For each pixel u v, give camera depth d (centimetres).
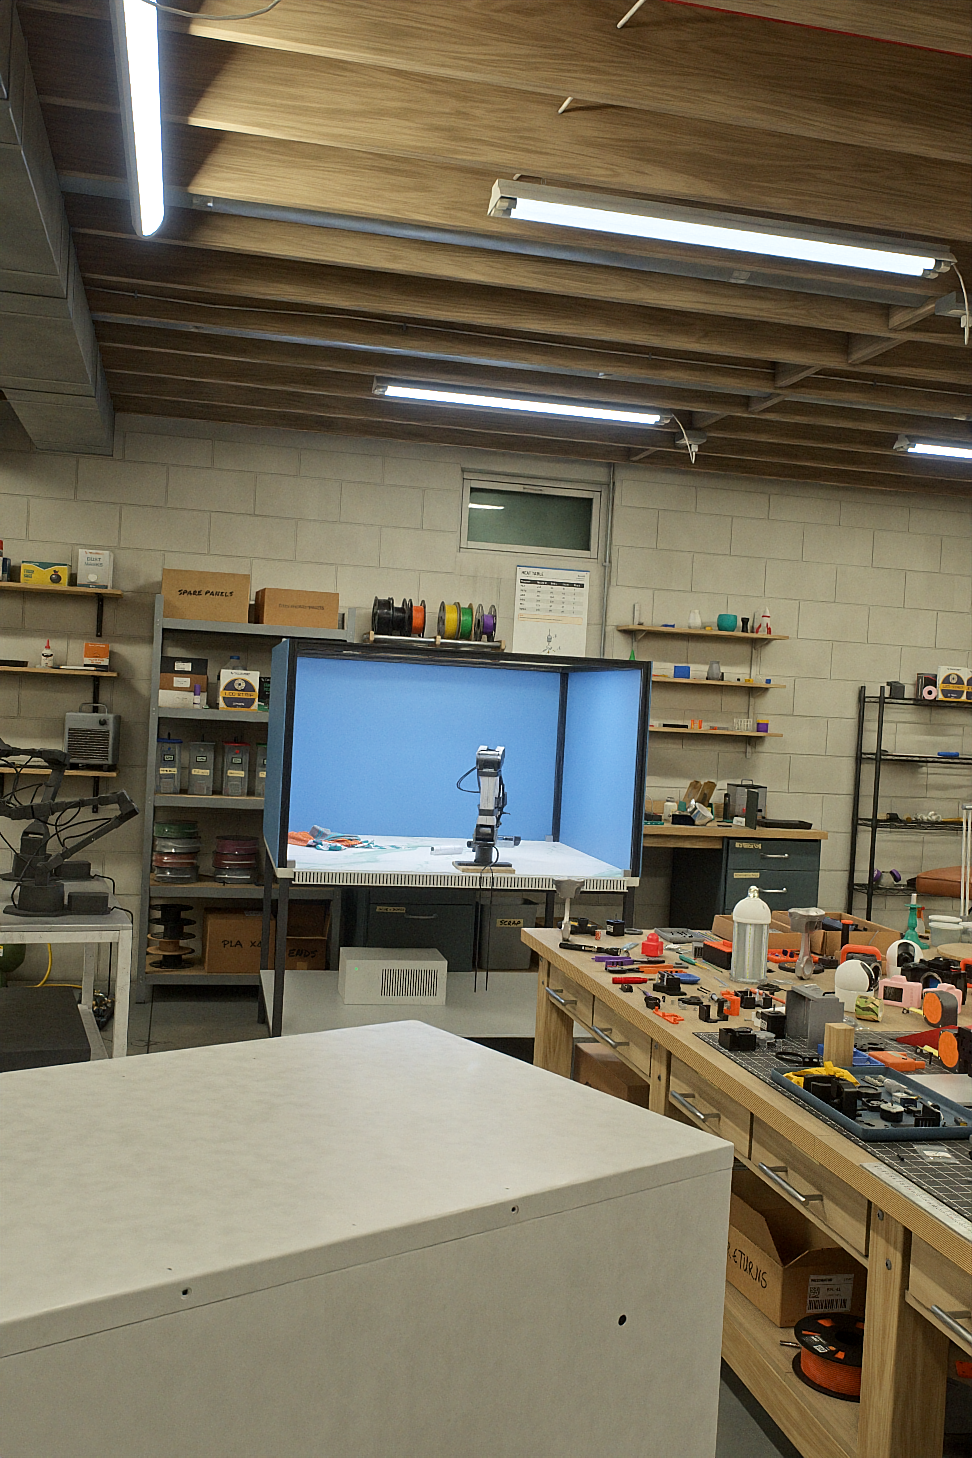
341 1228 116.6
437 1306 121.3
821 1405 229.3
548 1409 130.6
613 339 433.5
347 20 249.1
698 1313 143.6
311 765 561.6
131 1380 103.0
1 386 460.2
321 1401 114.0
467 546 664.0
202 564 623.4
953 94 278.5
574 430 598.2
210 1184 125.3
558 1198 129.9
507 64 256.4
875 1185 187.6
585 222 327.4
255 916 603.9
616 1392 136.4
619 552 670.6
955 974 306.9
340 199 330.1
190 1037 528.6
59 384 452.2
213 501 623.6
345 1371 115.4
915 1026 284.3
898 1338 188.9
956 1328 168.1
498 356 464.9
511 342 465.8
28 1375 97.9
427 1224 120.0
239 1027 548.5
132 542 615.8
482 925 614.4
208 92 282.8
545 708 582.2
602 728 527.0
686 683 681.3
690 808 618.7
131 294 435.2
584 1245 132.5
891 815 692.8
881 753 690.3
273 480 629.7
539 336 468.0
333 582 637.8
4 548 603.0
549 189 320.4
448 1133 143.8
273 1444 111.2
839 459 628.7
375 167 331.8
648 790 678.5
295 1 246.8
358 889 602.3
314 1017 478.9
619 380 500.2
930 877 535.5
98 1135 137.1
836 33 263.9
